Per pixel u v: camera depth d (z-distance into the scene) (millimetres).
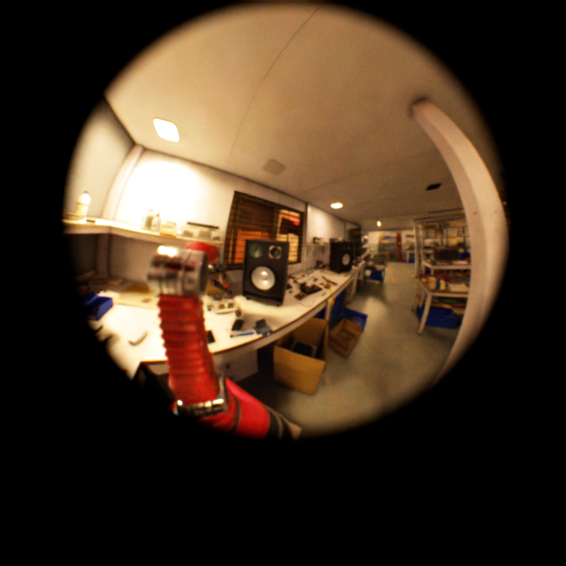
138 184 445
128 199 376
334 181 1222
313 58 160
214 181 1029
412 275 2124
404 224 3450
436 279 518
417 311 707
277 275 793
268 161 956
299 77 256
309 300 856
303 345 598
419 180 722
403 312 878
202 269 145
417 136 329
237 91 309
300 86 302
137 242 426
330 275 1582
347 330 902
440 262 1067
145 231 390
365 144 592
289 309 707
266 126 570
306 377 284
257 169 1105
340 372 356
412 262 3449
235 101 366
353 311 1256
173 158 690
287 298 885
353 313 1241
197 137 567
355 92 271
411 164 581
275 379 328
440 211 1228
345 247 1778
